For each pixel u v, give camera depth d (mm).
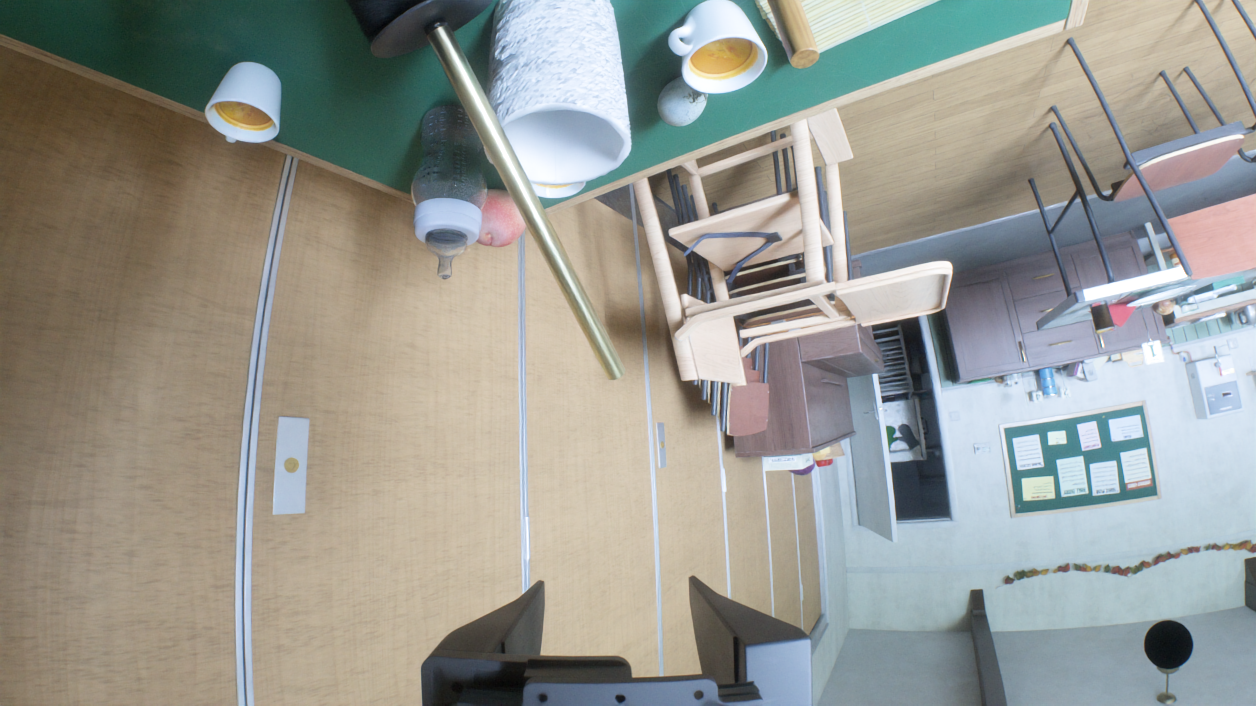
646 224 1147
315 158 522
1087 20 992
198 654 521
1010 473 3054
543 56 282
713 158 1833
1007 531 2955
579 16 298
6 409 430
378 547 793
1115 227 2488
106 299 559
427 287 1031
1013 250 2910
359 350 871
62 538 442
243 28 332
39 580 404
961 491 3274
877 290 847
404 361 943
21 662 352
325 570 708
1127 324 2450
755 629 126
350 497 781
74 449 484
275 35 344
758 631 125
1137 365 2443
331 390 808
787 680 112
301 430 745
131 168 614
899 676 2560
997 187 2013
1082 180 1898
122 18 297
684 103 403
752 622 132
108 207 580
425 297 1021
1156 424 2406
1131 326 2428
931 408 6397
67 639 404
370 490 814
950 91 1378
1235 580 1687
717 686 107
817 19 336
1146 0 868
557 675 110
